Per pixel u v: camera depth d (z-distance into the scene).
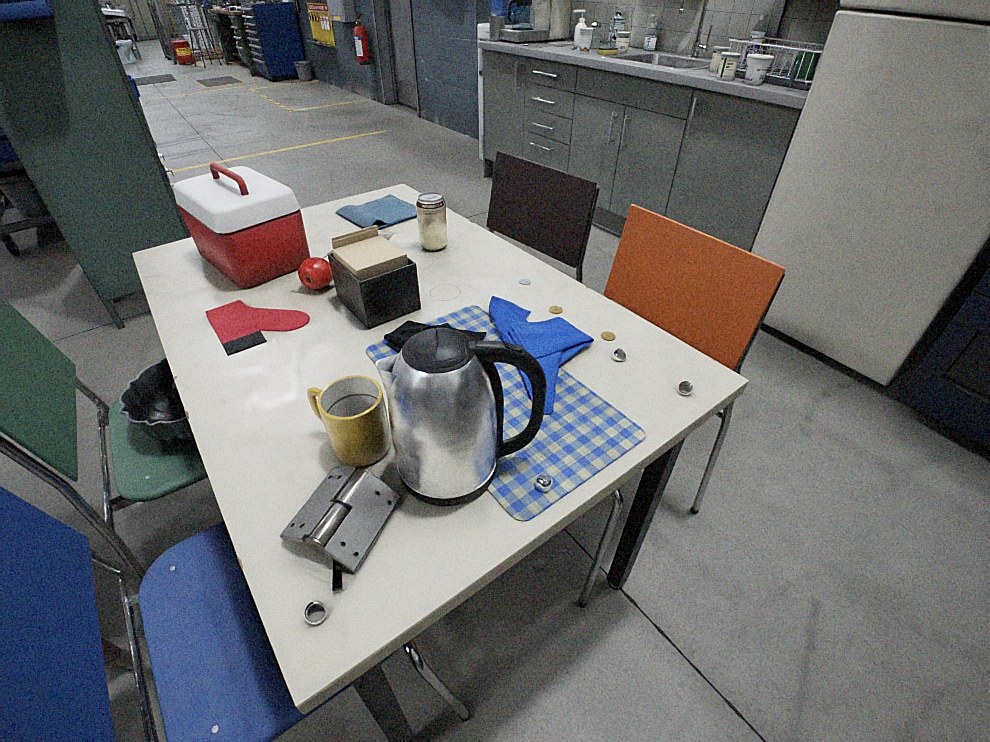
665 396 0.744
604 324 0.893
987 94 1.262
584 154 2.787
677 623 1.183
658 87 2.246
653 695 1.061
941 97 1.347
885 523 1.389
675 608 1.211
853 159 1.598
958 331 1.496
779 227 1.896
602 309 0.931
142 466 1.004
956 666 1.084
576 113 2.714
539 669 1.106
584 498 0.602
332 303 0.949
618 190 2.687
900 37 1.368
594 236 2.888
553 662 1.117
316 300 0.958
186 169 3.942
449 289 0.989
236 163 4.039
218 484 0.617
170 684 0.690
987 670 1.074
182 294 0.980
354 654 0.463
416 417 0.500
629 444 0.666
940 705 1.024
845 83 1.529
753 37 2.251
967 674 1.070
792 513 1.421
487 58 3.135
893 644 1.129
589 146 2.732
